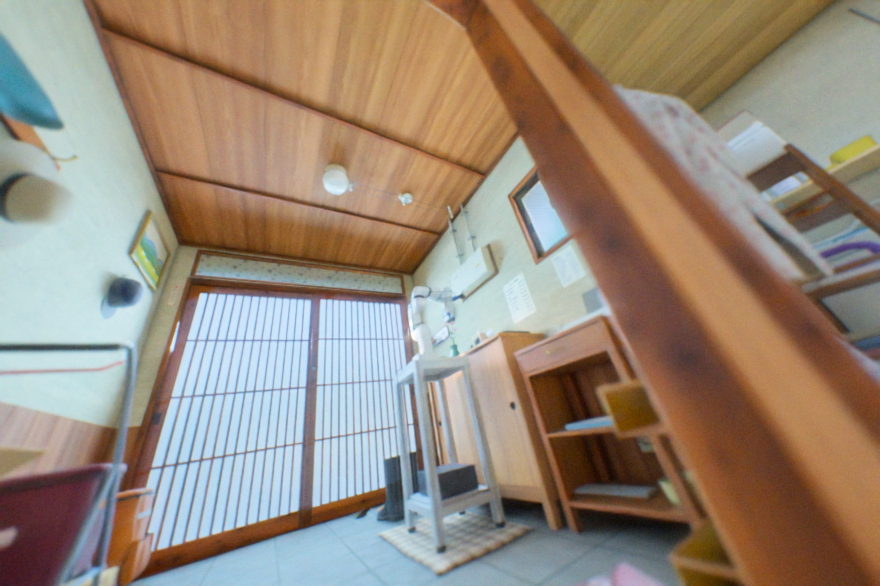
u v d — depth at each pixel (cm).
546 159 67.9
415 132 187.9
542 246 179.1
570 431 108.2
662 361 43.5
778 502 32.4
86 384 139.9
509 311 192.0
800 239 67.8
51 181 93.6
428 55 150.9
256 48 136.3
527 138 74.4
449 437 163.8
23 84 77.7
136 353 185.5
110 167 140.0
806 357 31.5
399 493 167.0
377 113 172.9
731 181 76.0
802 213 109.5
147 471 169.9
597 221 55.0
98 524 92.2
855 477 28.5
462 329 239.9
